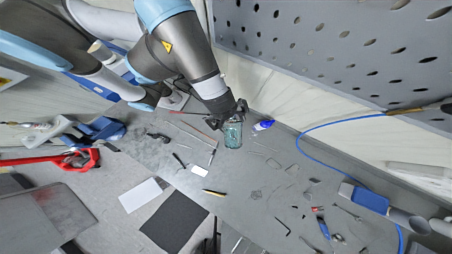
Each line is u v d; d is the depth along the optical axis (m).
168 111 0.567
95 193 1.213
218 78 0.150
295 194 0.440
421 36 0.106
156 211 1.146
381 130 0.249
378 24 0.112
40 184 1.246
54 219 0.961
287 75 0.224
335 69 0.169
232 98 0.191
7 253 0.718
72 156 1.211
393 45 0.119
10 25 0.129
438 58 0.112
